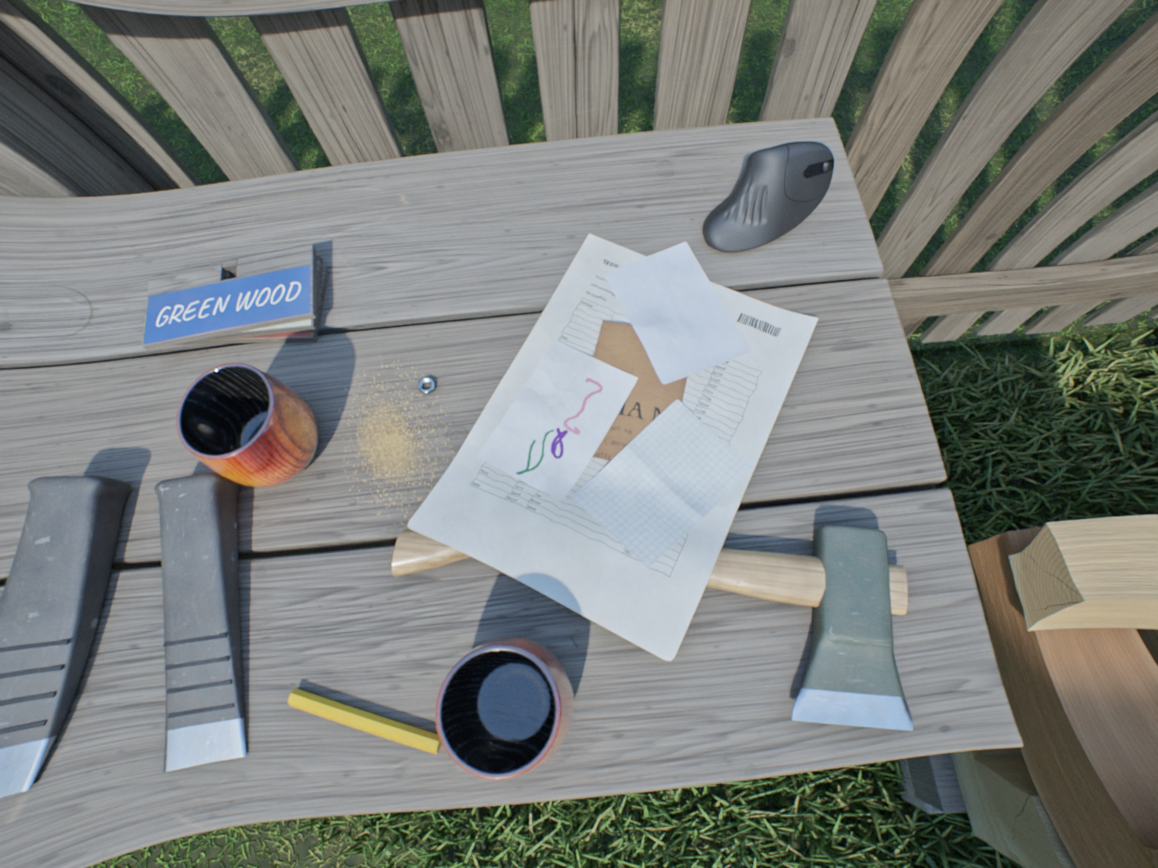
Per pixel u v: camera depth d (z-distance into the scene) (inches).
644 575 16.56
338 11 20.87
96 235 22.47
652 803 42.47
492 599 17.46
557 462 18.60
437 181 22.60
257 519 18.51
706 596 17.27
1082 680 27.38
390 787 15.90
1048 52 25.59
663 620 16.21
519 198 22.20
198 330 19.75
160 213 22.72
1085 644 27.83
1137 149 31.92
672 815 43.52
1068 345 52.73
